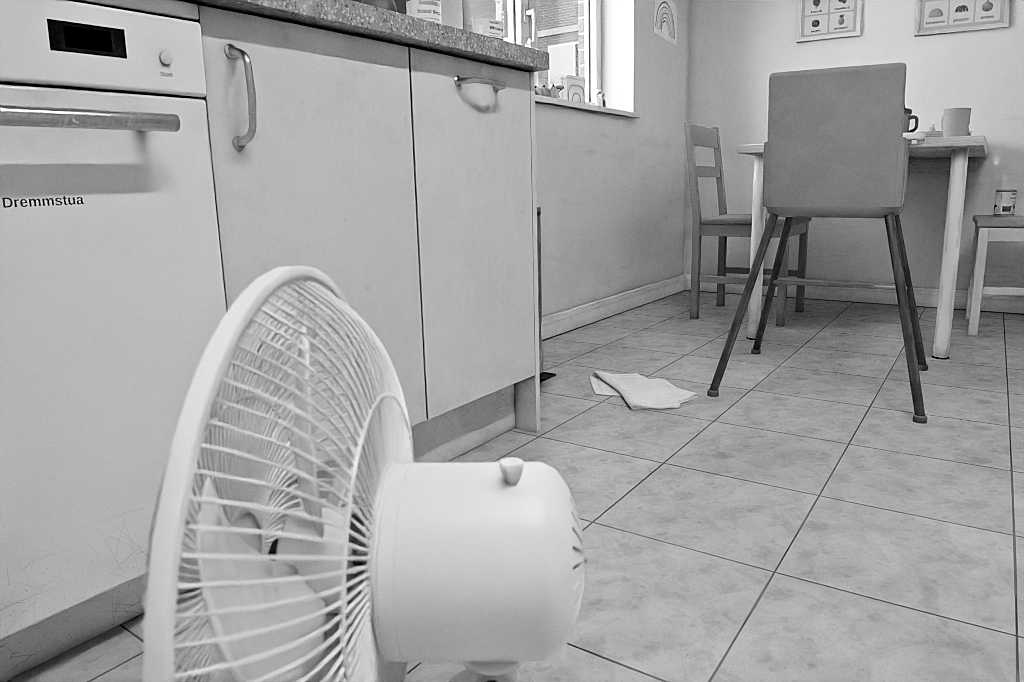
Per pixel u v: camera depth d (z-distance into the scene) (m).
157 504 0.292
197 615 0.260
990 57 3.014
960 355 2.409
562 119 2.794
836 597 1.018
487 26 1.514
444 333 1.420
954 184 2.247
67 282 0.812
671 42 3.592
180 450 0.270
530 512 0.376
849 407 1.885
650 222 3.591
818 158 1.855
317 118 1.105
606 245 3.214
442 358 1.423
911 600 1.001
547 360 2.489
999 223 2.583
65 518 0.834
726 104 3.726
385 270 1.265
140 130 0.815
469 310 1.480
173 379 0.936
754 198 2.634
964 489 1.358
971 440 1.615
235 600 0.310
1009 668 0.846
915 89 3.208
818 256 3.603
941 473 1.438
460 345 1.467
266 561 0.367
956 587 1.028
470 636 0.368
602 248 3.184
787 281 2.316
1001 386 2.032
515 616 0.363
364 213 1.209
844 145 1.813
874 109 1.751
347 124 1.157
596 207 3.099
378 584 0.364
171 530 0.256
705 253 3.950
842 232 3.514
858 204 1.840
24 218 0.766
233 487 0.411
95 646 0.939
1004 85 3.004
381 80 1.209
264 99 1.022
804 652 0.899
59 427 0.820
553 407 1.956
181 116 0.906
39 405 0.799
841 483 1.409
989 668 0.849
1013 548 1.130
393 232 1.272
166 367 0.926
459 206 1.419
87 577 0.862
